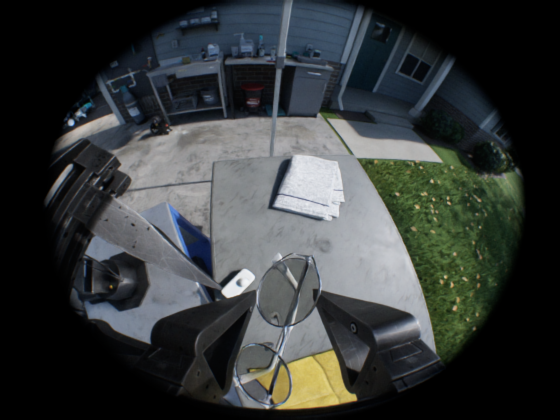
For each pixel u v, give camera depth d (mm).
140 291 337
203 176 1425
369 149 1962
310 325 327
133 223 54
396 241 472
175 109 1684
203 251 874
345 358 53
